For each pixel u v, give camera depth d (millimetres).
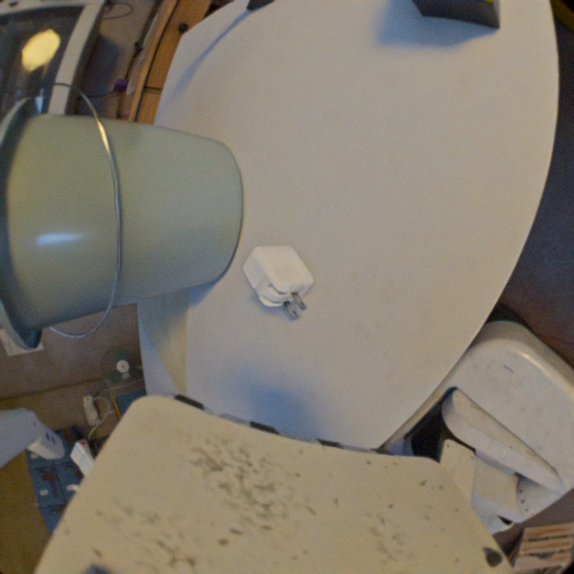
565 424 212
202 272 290
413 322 167
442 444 344
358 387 208
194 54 359
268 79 230
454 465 297
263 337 296
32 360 1046
